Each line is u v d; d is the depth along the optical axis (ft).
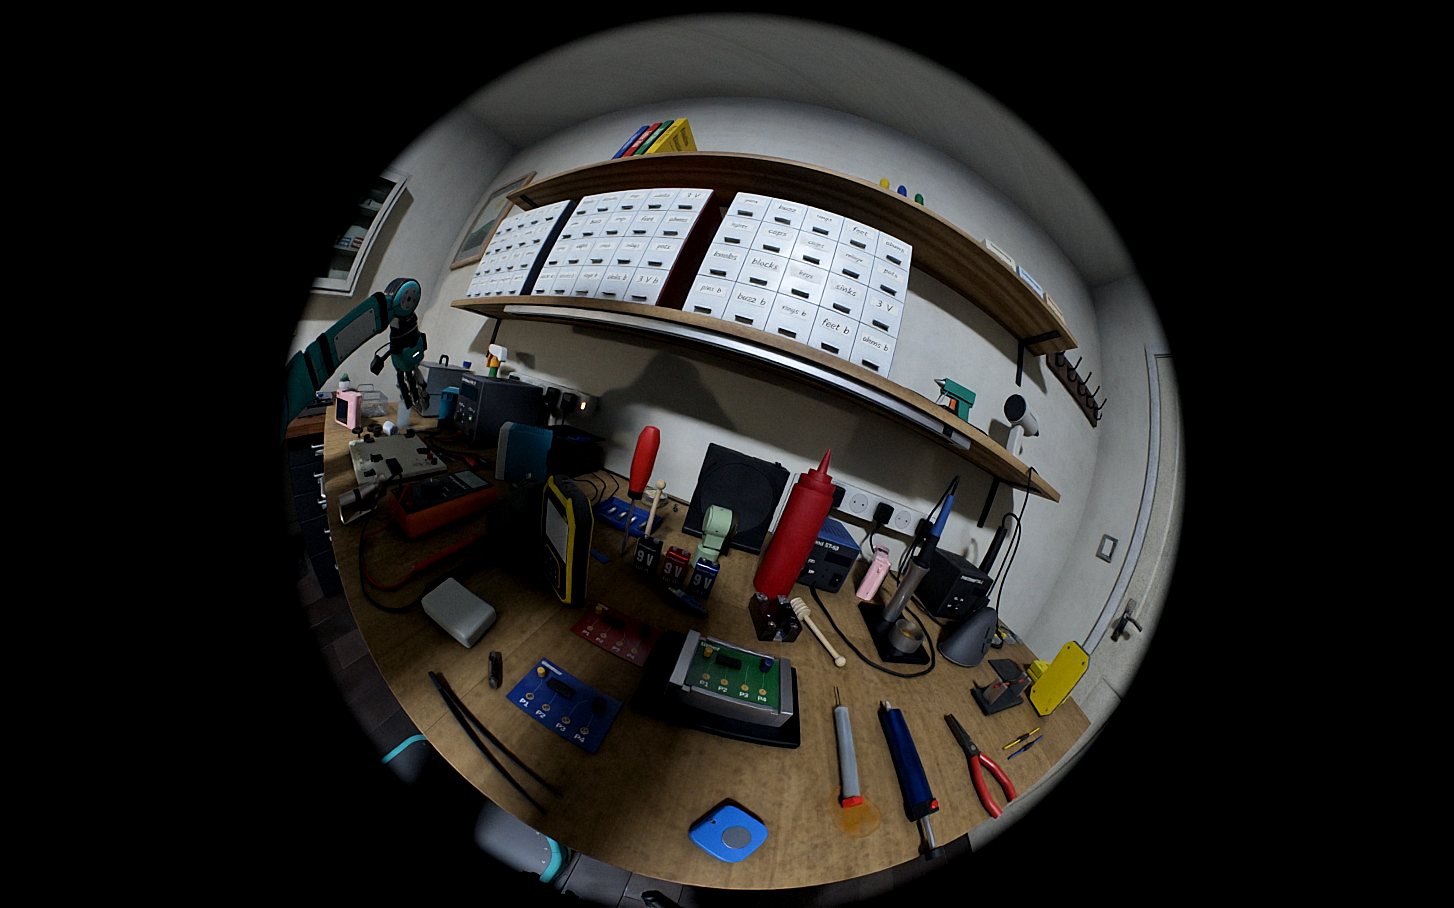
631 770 0.285
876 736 0.452
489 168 1.399
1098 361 1.016
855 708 0.571
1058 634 1.140
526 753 0.211
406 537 0.459
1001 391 1.524
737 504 1.488
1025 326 1.166
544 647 0.497
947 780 0.211
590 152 1.570
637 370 1.913
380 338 1.467
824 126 1.229
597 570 0.905
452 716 0.168
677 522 1.582
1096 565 0.929
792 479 1.881
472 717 0.203
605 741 0.332
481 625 0.408
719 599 1.009
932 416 1.138
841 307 1.130
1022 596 1.691
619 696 0.466
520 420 1.687
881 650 0.851
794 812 0.232
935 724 0.456
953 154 0.898
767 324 1.202
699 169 1.174
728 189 1.373
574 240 1.240
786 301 1.171
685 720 0.439
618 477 1.948
